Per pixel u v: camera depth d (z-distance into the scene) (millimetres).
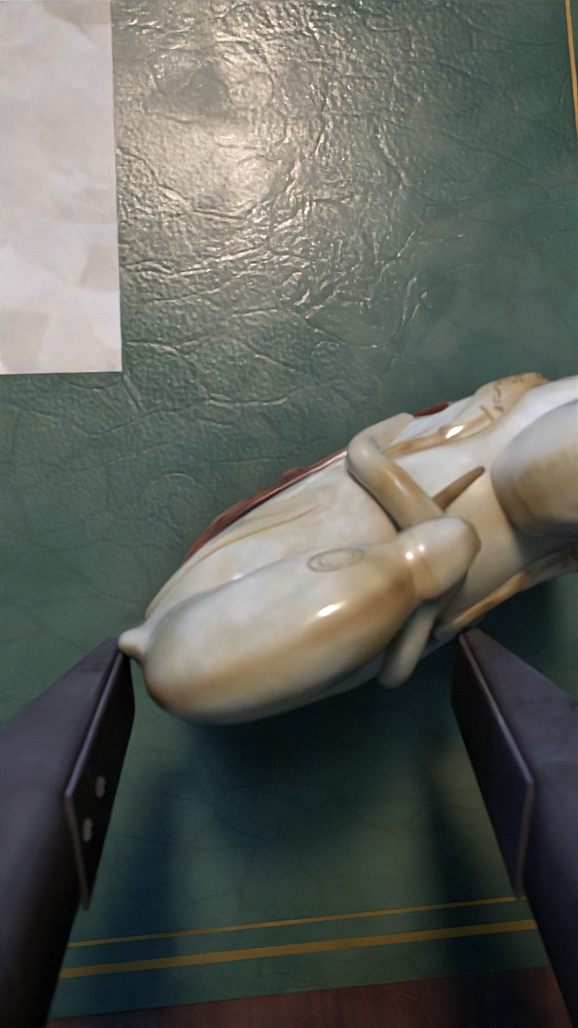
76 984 257
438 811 259
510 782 134
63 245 254
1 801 122
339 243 256
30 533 255
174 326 255
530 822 127
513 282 258
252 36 255
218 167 255
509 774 135
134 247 255
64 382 255
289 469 257
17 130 253
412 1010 261
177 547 256
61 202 254
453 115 257
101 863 257
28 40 253
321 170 256
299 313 256
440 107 256
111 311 254
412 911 259
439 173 257
